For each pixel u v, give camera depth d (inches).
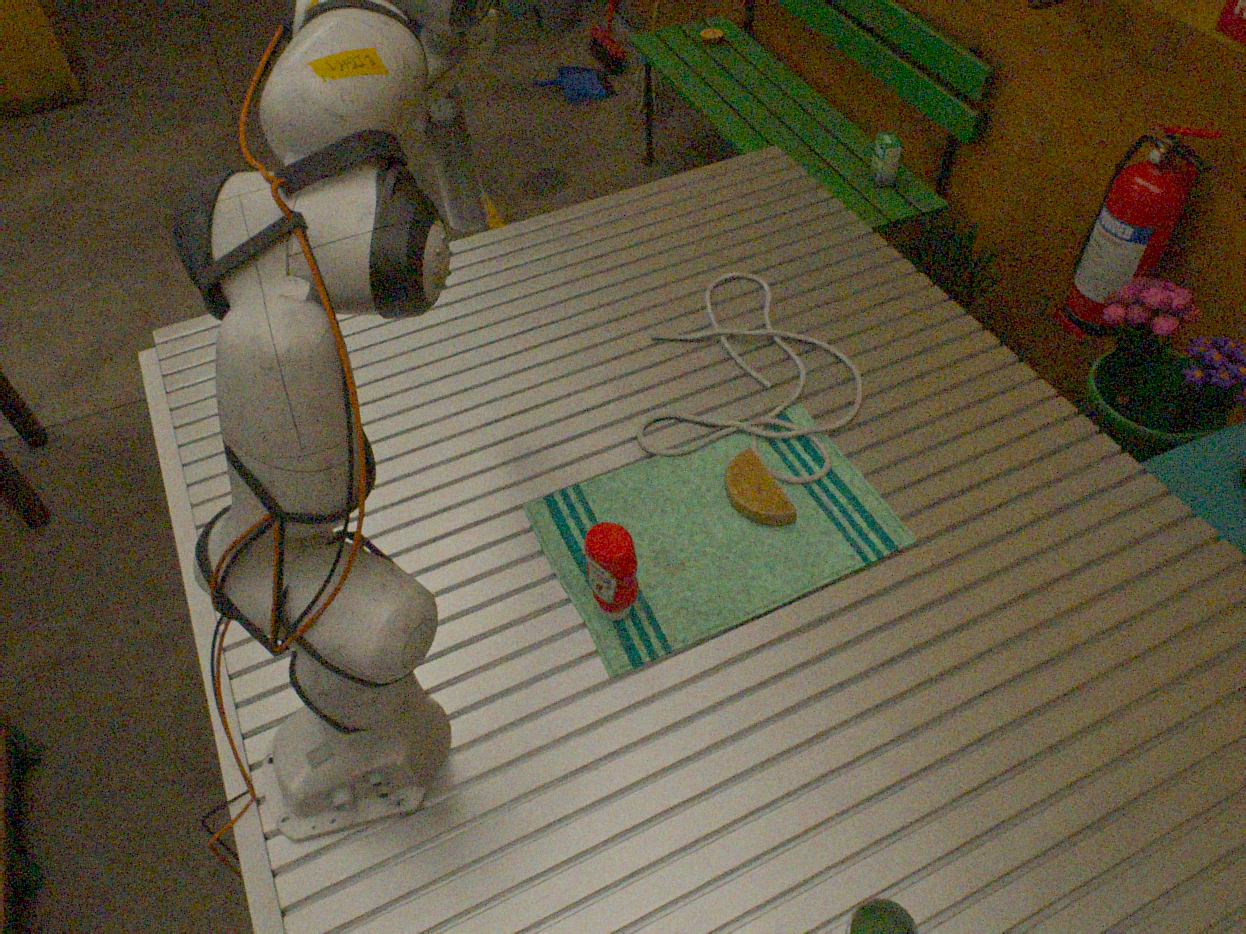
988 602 49.17
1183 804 41.96
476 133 149.52
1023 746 43.96
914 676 46.50
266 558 32.77
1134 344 67.65
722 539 52.18
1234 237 74.84
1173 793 42.30
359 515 29.61
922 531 52.33
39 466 104.86
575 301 66.51
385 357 63.29
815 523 52.71
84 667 87.84
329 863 41.39
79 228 135.37
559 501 54.32
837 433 57.71
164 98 160.27
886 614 48.88
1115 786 42.59
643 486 54.87
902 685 46.20
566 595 50.25
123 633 90.16
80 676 87.23
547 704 46.10
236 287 28.90
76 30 179.09
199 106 158.06
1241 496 58.31
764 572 50.64
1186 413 65.50
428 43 43.85
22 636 90.28
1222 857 40.46
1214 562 50.39
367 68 29.07
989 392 59.32
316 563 33.29
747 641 48.08
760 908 40.07
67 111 158.30
